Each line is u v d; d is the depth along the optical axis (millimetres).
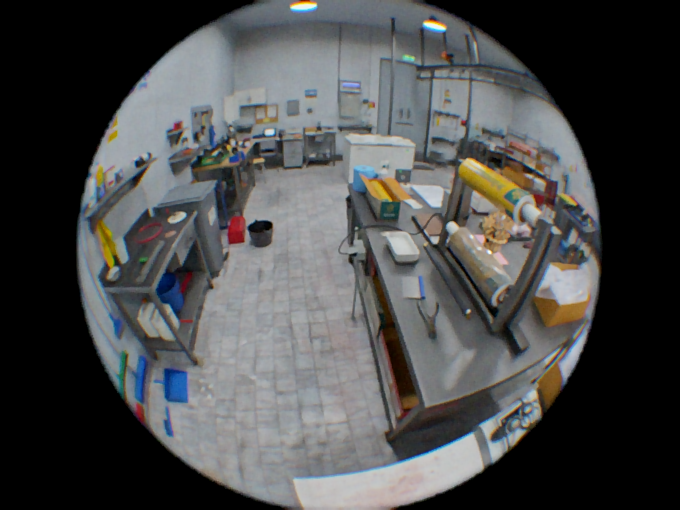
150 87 1243
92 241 883
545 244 646
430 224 1657
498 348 851
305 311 2152
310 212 3747
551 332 857
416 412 838
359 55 4779
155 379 1268
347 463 1069
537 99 4247
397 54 4829
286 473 968
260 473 930
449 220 1336
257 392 1474
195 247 2166
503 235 1196
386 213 1719
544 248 672
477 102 5805
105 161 924
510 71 1993
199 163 2862
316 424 1312
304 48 4462
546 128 4509
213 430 1144
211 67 2833
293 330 1971
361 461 1080
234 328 1934
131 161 1267
